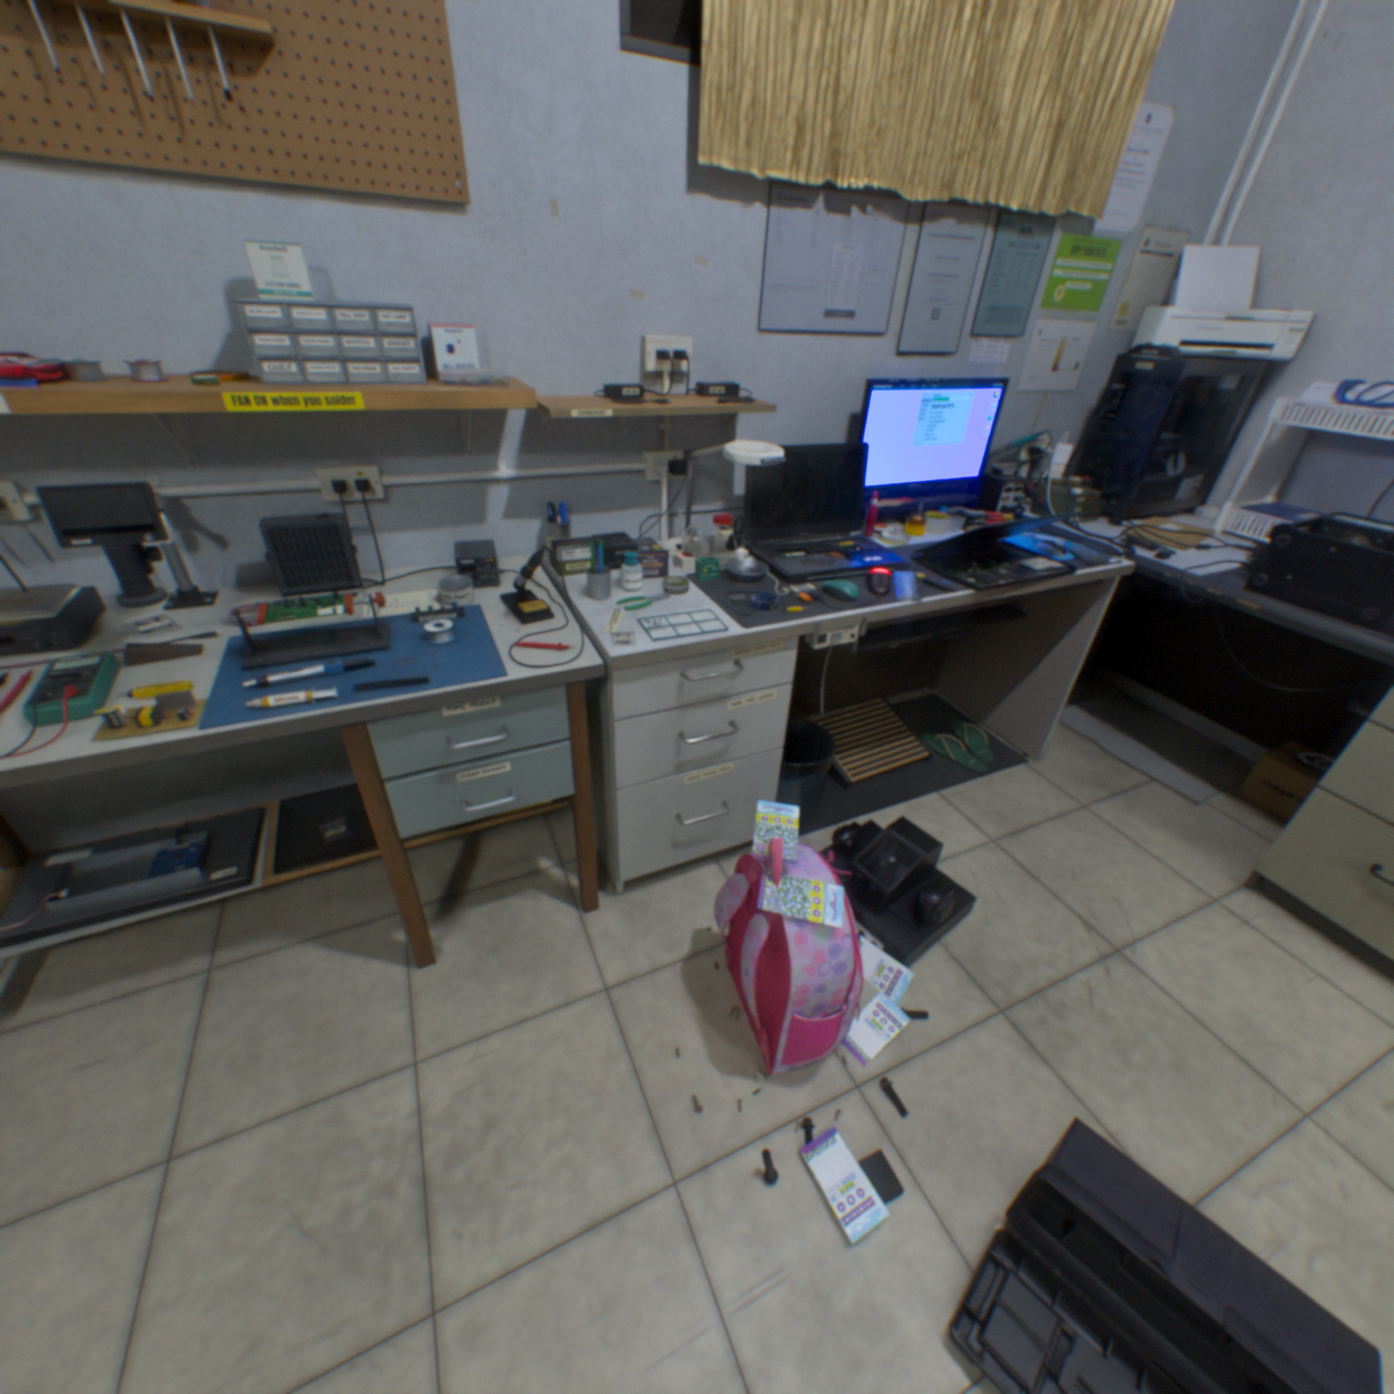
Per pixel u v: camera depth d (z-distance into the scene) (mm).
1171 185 1916
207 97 1033
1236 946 1598
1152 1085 1301
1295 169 1891
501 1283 1001
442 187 1205
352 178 1148
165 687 1027
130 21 968
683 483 1617
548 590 1449
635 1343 951
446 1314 969
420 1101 1213
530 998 1395
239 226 1134
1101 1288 983
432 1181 1108
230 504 1331
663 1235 1058
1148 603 2436
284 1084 1230
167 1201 1073
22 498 1178
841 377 1774
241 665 1101
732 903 1221
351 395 1137
